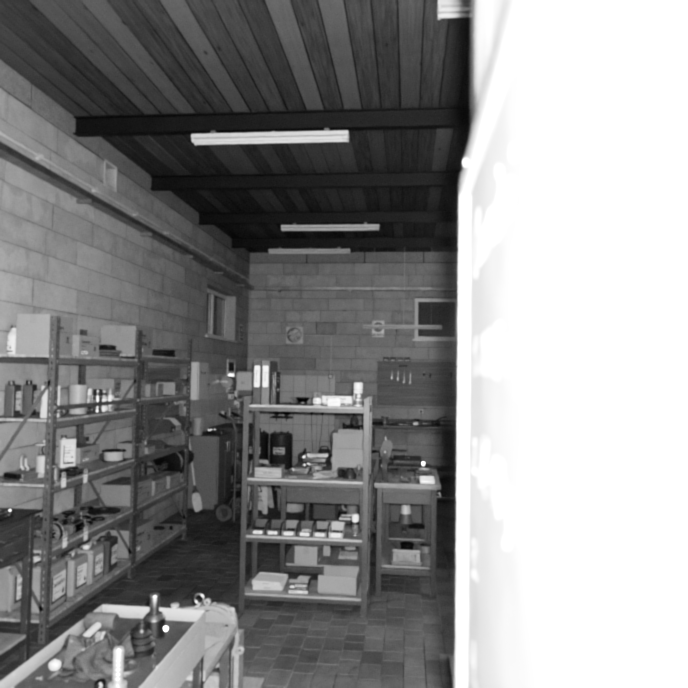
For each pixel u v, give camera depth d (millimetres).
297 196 7167
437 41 3785
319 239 9363
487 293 404
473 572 468
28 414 3851
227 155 5846
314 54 3963
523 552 271
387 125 4736
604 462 162
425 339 10201
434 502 4680
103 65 4151
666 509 123
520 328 284
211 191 7024
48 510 3808
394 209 7672
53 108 4713
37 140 4516
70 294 4980
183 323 7497
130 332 5174
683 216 117
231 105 4743
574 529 190
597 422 168
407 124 4755
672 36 123
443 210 7665
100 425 5491
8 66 4178
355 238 9307
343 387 10328
